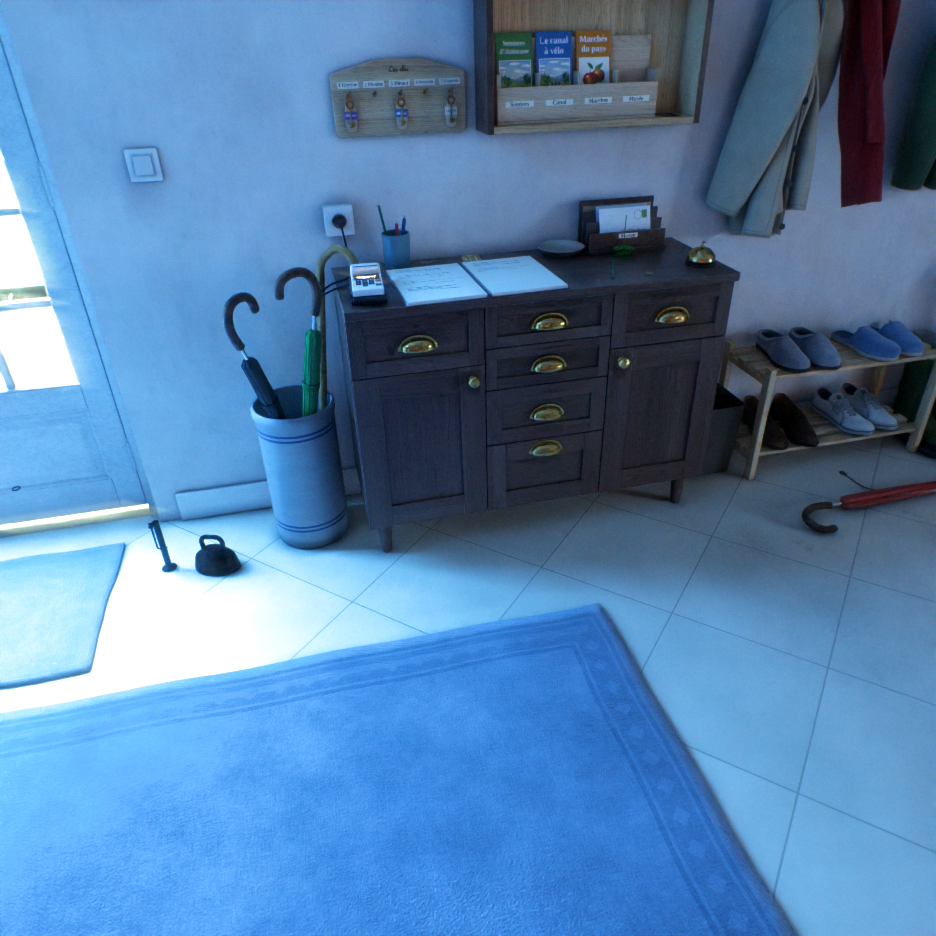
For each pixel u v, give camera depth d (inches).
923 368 105.64
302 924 51.80
